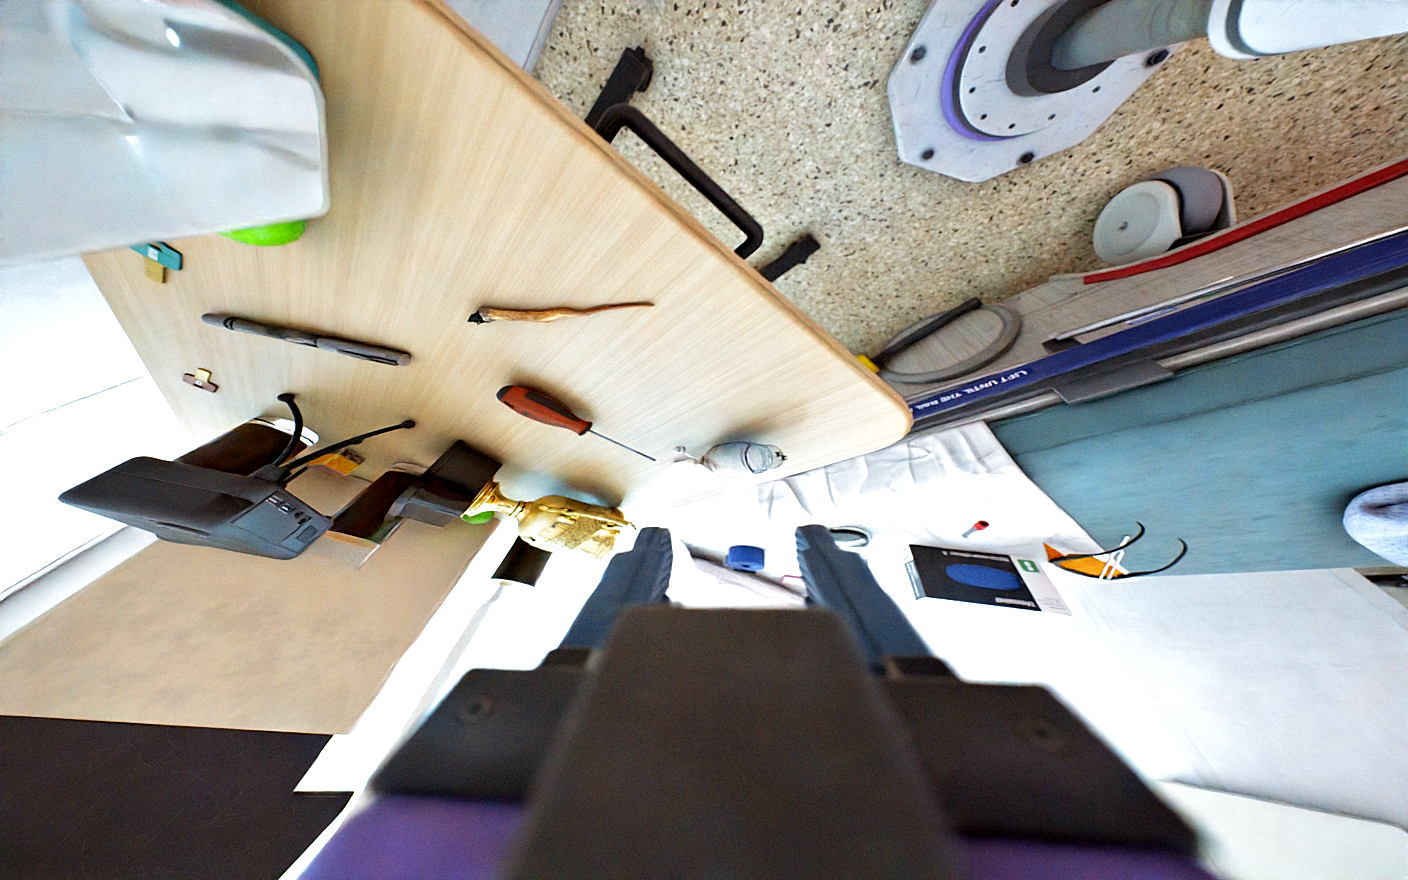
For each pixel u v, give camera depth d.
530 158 0.150
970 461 0.538
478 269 0.198
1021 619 1.358
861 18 0.550
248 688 0.345
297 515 0.282
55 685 0.292
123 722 0.300
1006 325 0.683
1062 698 0.051
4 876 0.245
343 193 0.173
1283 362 0.385
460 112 0.141
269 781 0.323
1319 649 0.936
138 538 0.775
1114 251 0.678
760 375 0.236
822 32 0.567
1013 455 0.507
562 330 0.226
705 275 0.183
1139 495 0.496
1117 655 1.149
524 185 0.159
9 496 0.499
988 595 0.652
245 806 0.310
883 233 0.793
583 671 0.061
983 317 0.735
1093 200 0.696
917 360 0.780
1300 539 0.533
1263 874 0.734
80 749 0.284
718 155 0.716
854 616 0.082
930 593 0.656
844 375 0.226
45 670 0.293
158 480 0.225
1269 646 0.986
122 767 0.289
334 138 0.154
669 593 1.003
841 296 0.928
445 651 0.980
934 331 0.805
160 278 0.233
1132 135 0.616
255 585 0.384
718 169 0.736
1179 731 0.990
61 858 0.258
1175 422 0.414
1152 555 0.641
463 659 0.994
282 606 0.387
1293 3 0.234
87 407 0.483
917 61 0.550
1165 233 0.586
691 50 0.602
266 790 0.320
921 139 0.625
